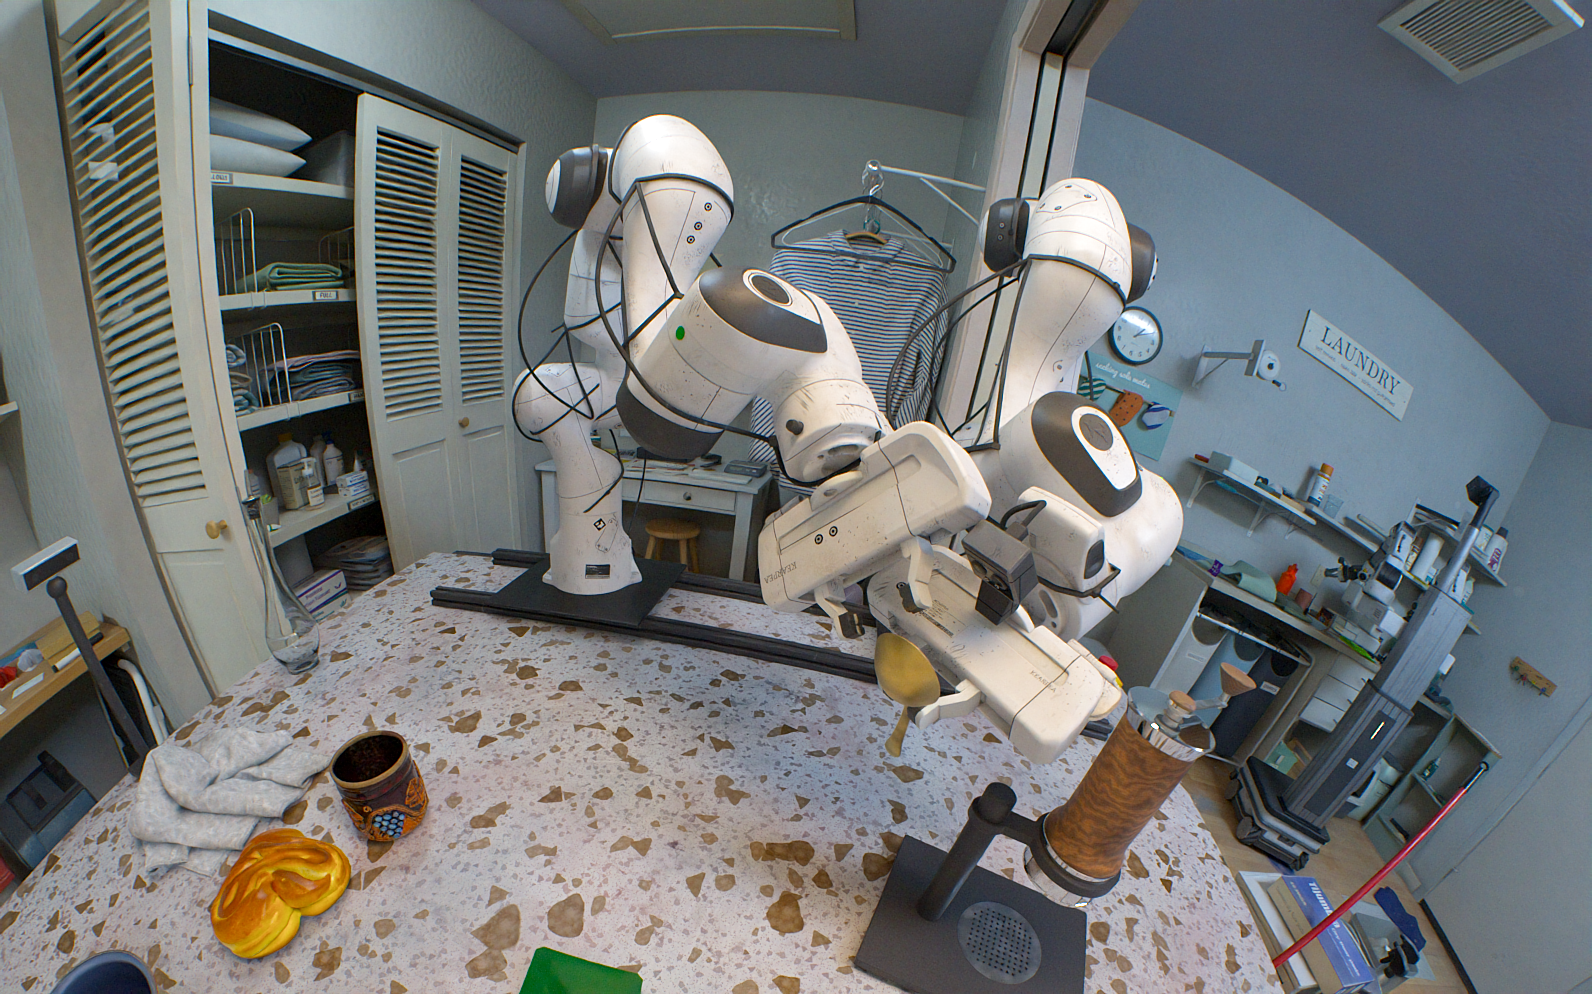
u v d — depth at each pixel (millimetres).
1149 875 576
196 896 385
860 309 1080
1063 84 452
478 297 1334
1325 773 1404
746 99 1170
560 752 628
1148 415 1606
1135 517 324
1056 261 308
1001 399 353
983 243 427
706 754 657
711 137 1301
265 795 477
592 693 727
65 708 776
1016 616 340
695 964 444
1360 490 1400
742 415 2087
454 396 1421
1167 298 1303
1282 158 638
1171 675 1954
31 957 259
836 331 355
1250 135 631
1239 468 1433
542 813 552
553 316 1701
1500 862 1061
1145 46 509
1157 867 588
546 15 638
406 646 775
